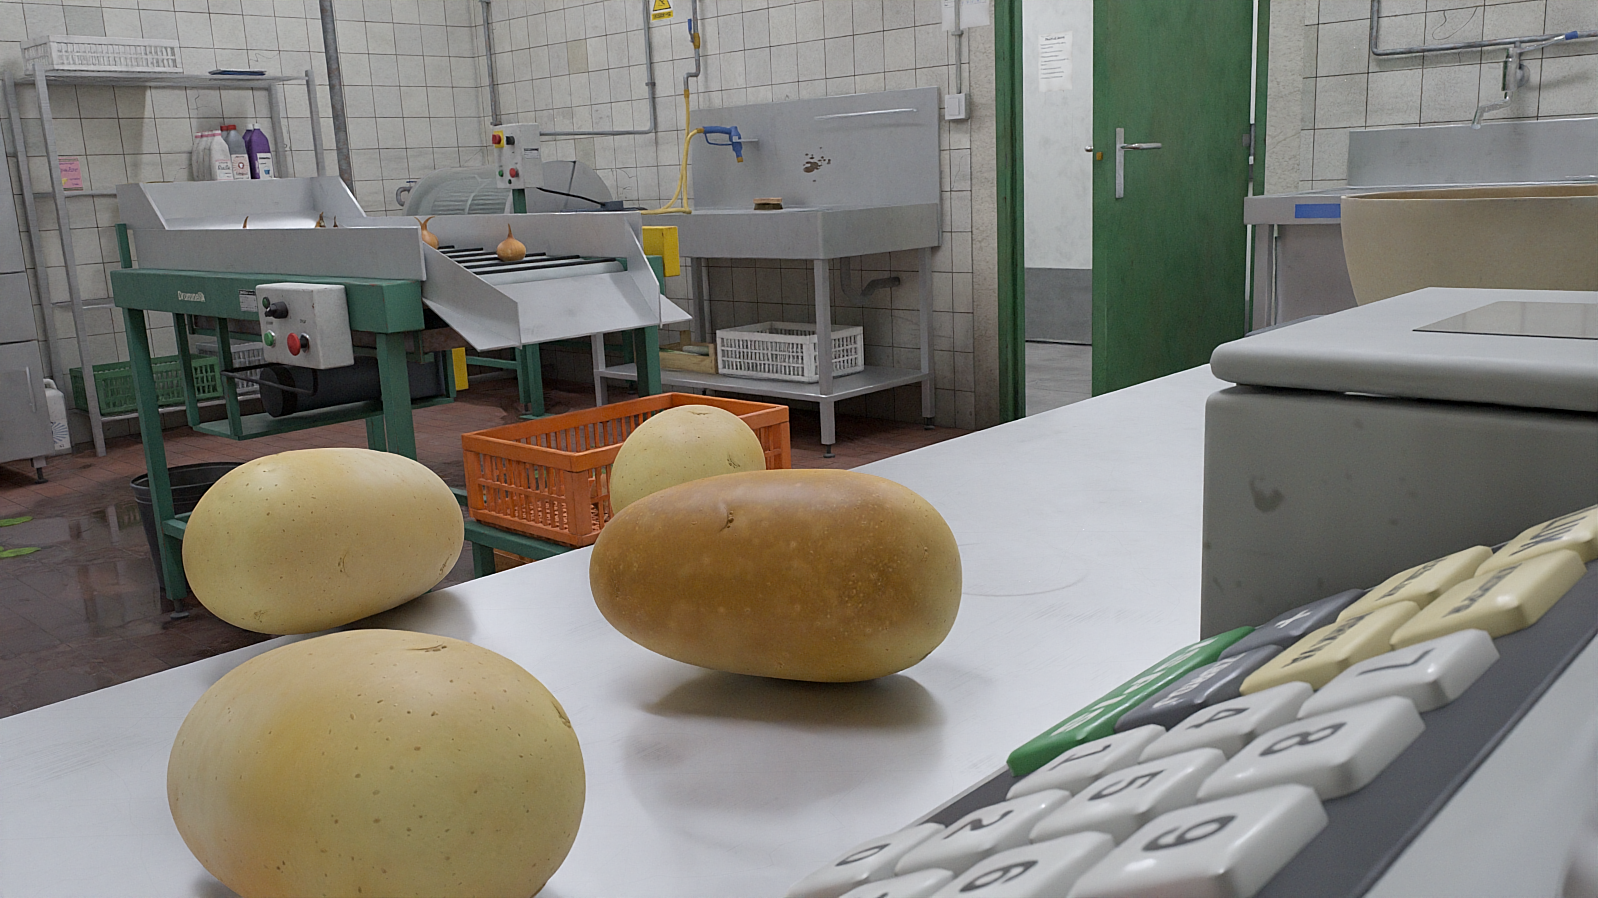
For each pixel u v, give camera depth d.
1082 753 0.175
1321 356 0.255
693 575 0.364
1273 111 3.961
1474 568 0.199
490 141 6.766
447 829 0.229
